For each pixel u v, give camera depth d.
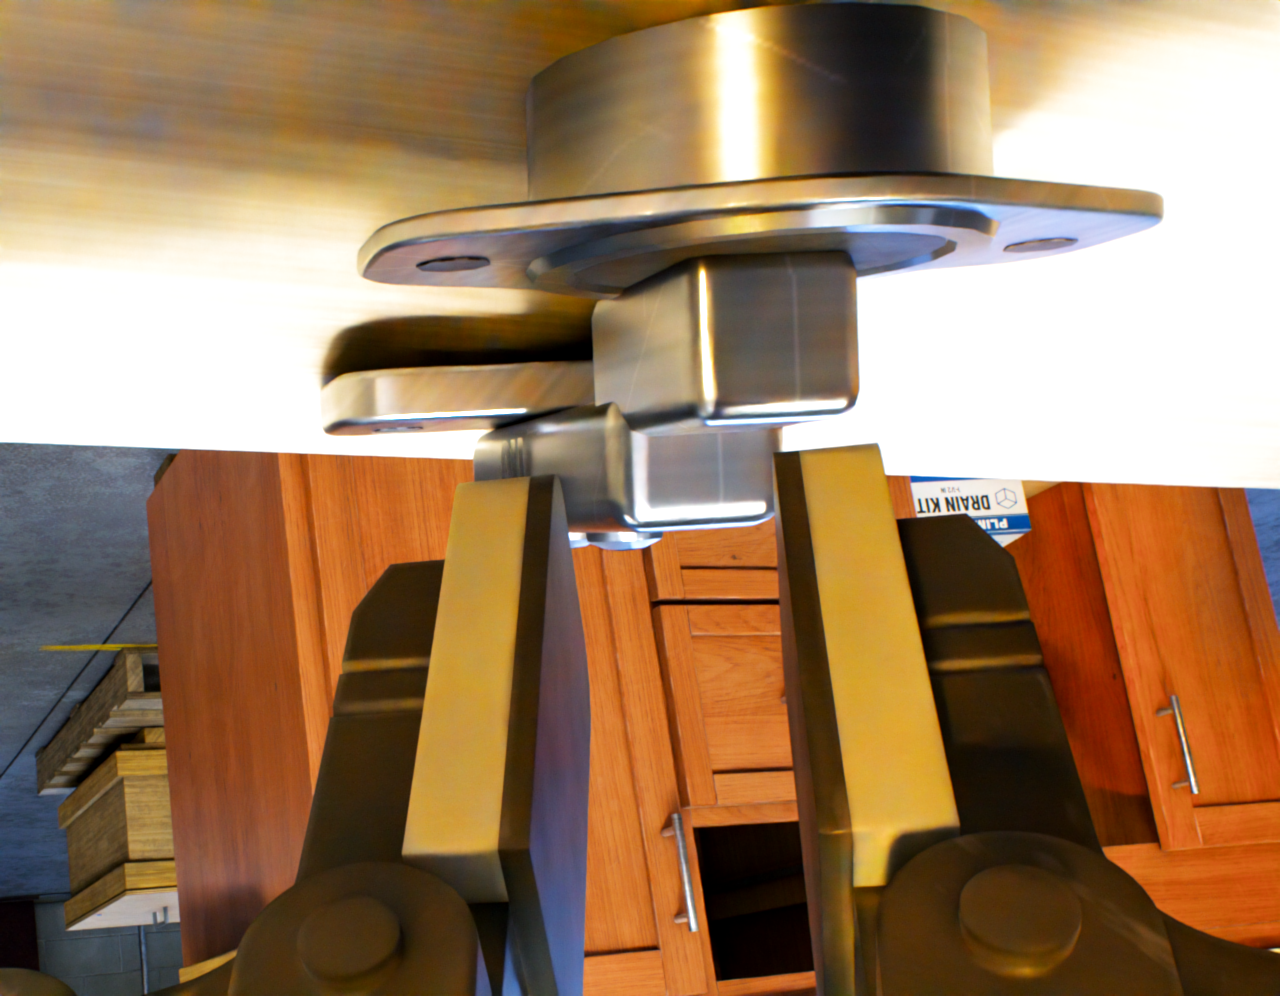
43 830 6.235
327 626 1.704
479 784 0.086
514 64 0.126
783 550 0.099
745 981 1.808
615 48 0.109
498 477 0.174
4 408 0.178
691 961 1.765
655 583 1.876
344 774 0.095
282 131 0.131
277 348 0.171
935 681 0.091
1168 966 0.068
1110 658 2.527
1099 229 0.120
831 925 0.083
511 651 0.094
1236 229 0.169
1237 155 0.153
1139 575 2.166
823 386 0.120
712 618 1.890
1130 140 0.148
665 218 0.105
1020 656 0.091
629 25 0.122
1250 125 0.148
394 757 0.095
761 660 1.910
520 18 0.120
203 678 2.049
